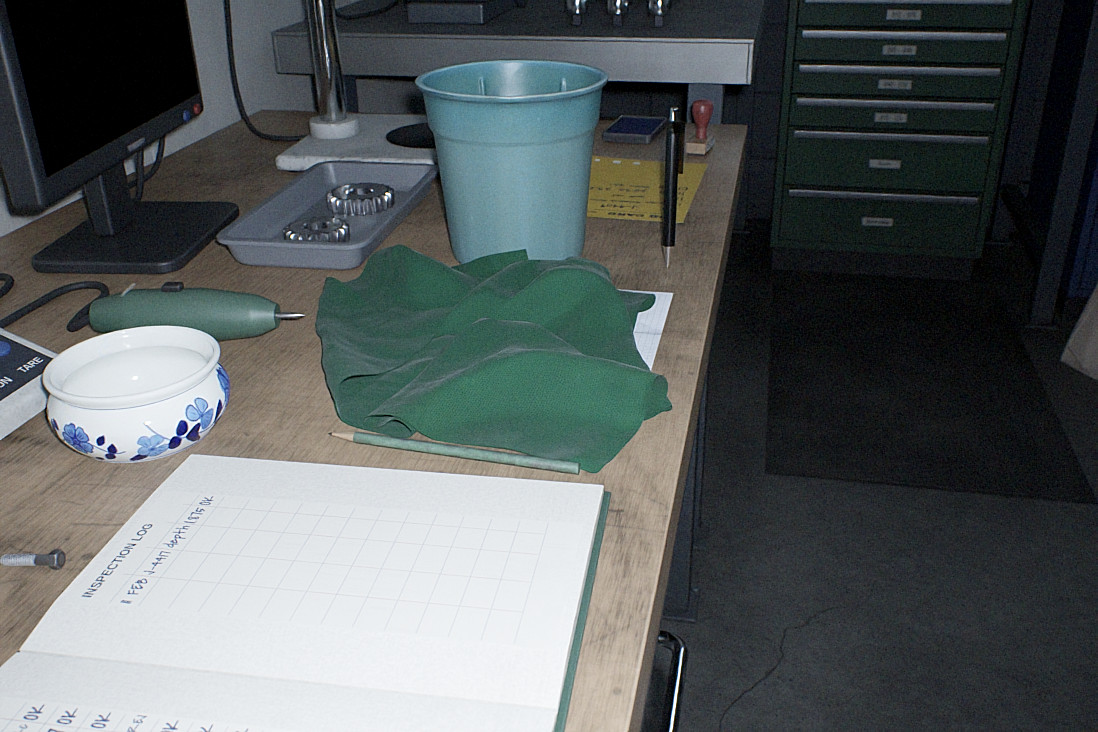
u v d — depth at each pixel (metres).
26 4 0.780
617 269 0.908
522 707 0.439
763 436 2.131
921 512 1.878
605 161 1.216
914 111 2.663
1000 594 1.670
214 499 0.575
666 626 1.617
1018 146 2.994
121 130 0.928
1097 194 2.428
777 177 2.814
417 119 1.339
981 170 2.691
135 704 0.438
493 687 0.446
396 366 0.733
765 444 2.102
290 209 1.044
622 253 0.944
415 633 0.473
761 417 2.202
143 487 0.608
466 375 0.680
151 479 0.616
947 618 1.621
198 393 0.635
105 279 0.910
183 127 1.356
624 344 0.736
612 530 0.561
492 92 0.957
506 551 0.527
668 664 1.541
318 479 0.594
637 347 0.764
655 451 0.633
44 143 0.807
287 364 0.751
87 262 0.917
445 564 0.518
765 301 2.761
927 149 2.697
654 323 0.802
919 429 2.127
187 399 0.628
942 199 2.719
